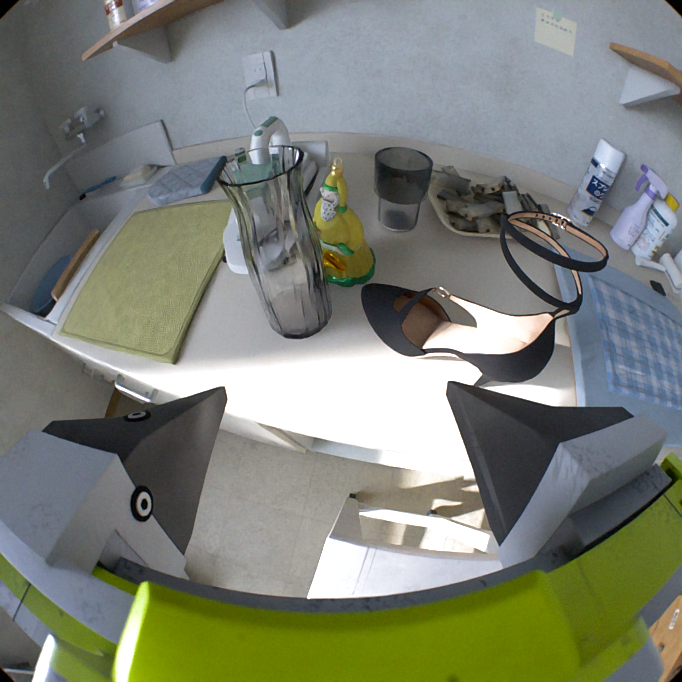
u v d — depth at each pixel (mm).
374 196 466
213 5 217
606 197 418
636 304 314
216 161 536
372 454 994
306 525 941
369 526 932
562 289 343
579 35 131
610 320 300
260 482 1022
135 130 496
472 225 399
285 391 310
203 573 821
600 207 439
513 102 344
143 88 388
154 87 393
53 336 368
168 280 394
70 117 392
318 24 286
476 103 380
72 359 867
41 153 424
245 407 303
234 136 555
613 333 290
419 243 406
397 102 430
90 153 539
